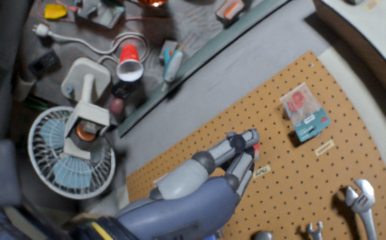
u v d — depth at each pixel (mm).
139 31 573
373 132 305
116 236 104
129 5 490
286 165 402
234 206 158
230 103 582
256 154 409
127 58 540
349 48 382
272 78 489
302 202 351
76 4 398
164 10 538
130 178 750
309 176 361
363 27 272
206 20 604
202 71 701
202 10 570
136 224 118
